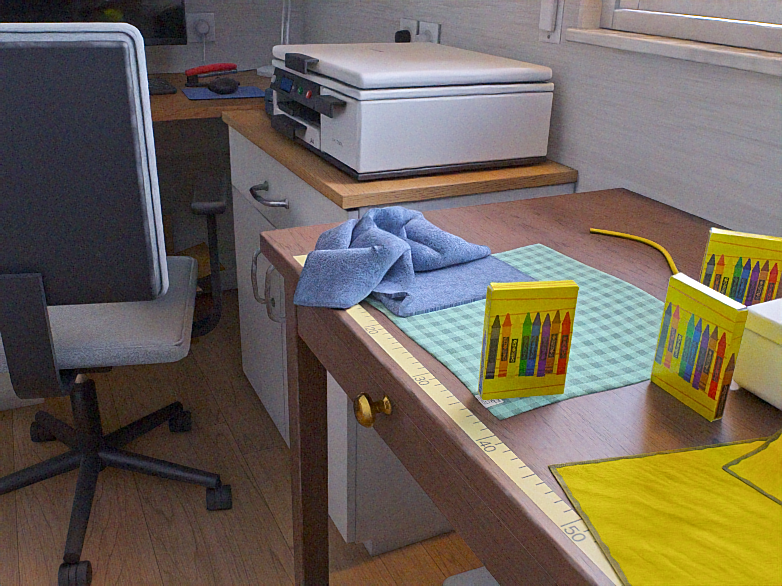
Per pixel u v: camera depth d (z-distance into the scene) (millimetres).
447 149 1204
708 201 1044
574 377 628
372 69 1138
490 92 1200
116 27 999
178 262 1587
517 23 1376
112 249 1117
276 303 1563
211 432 1811
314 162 1279
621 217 1043
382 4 1856
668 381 608
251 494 1605
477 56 1349
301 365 989
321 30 2245
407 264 766
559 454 529
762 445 538
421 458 675
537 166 1297
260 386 1808
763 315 576
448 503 639
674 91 1068
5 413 1855
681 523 463
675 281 586
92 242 1106
